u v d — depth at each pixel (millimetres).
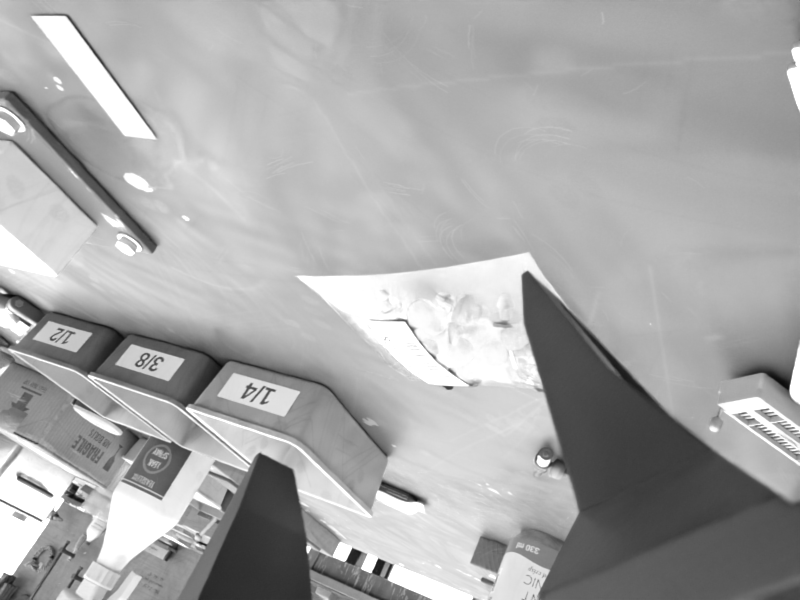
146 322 636
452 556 922
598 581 56
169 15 274
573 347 101
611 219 261
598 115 224
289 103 287
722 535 51
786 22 175
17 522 4851
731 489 57
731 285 263
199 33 275
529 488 559
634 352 330
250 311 501
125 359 659
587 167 245
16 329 773
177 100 320
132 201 432
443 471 622
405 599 2607
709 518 54
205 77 297
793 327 268
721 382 310
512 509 627
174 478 818
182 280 508
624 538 61
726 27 183
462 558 905
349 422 594
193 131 336
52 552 4058
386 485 745
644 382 348
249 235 402
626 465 79
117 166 401
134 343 672
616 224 263
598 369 94
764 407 290
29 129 392
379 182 305
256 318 507
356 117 276
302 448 535
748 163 215
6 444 1441
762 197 223
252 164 337
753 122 202
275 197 354
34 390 1114
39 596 3926
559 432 91
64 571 3971
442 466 611
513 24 210
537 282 122
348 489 596
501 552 743
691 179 230
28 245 429
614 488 78
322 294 396
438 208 302
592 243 278
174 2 266
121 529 798
